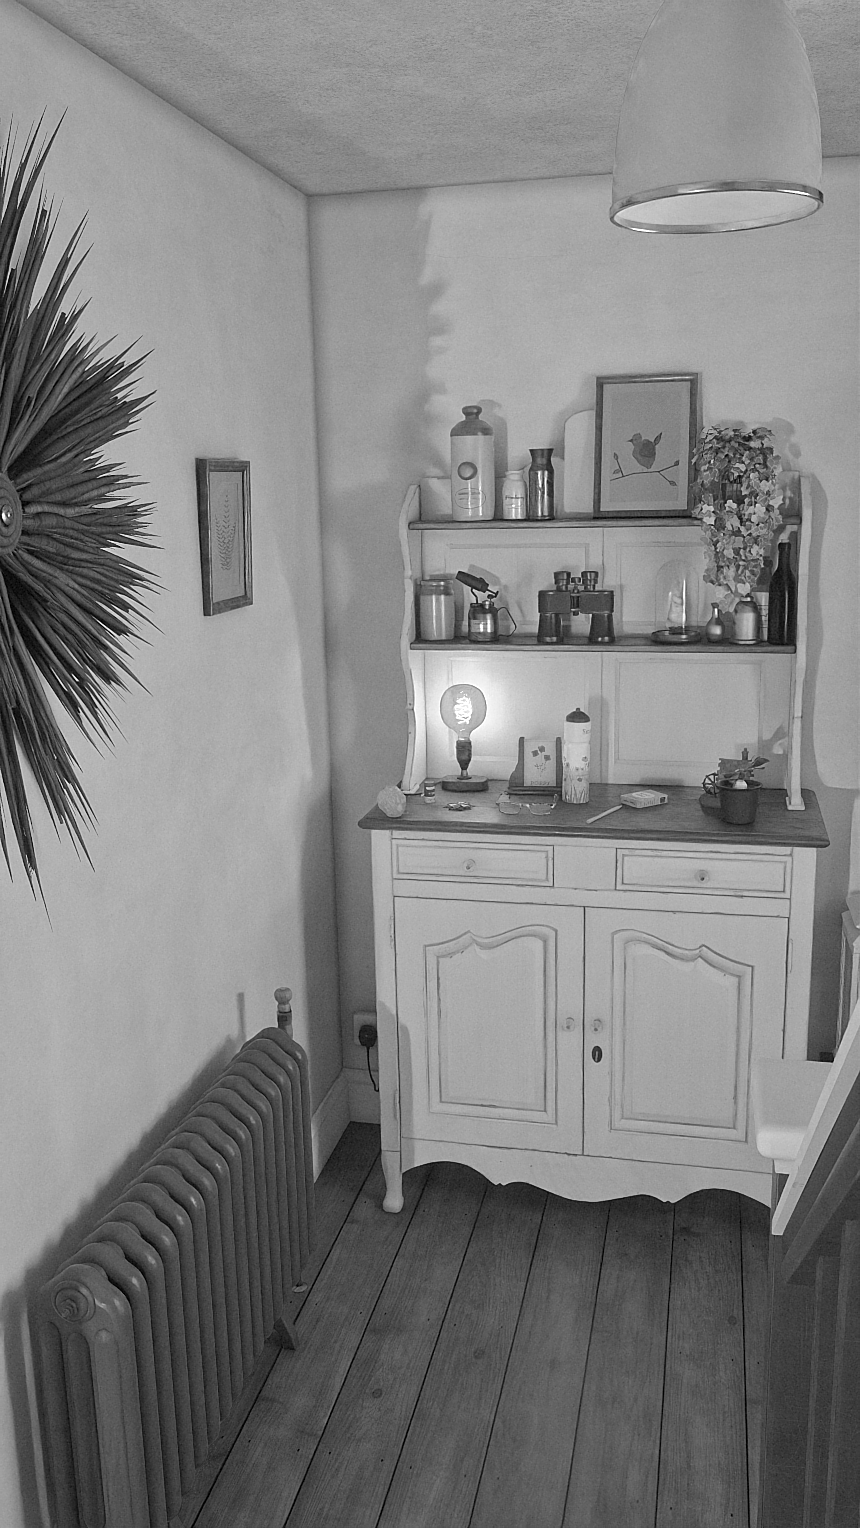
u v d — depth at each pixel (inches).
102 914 81.13
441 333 116.91
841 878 119.93
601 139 99.16
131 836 84.90
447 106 89.48
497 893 110.04
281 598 112.89
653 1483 86.83
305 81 83.21
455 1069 114.92
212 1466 89.19
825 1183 22.83
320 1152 126.58
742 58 41.29
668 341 112.66
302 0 69.22
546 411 116.37
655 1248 113.21
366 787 128.65
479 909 110.71
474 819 109.58
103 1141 82.15
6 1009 70.28
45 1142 74.88
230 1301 85.60
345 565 123.92
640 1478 87.29
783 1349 34.74
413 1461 89.22
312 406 119.94
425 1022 114.42
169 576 89.64
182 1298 78.38
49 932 74.65
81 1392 70.51
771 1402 35.28
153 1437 73.67
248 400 103.66
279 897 114.62
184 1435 78.38
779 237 108.78
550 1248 113.52
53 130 72.56
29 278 64.68
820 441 111.71
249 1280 89.83
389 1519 84.29
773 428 112.33
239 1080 91.88
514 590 119.44
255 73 81.37
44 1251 75.12
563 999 110.85
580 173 110.13
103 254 78.80
